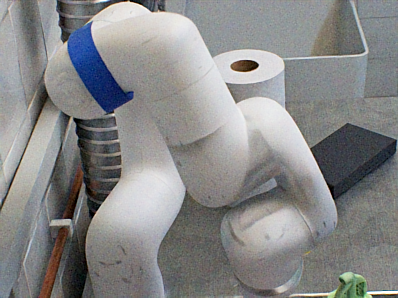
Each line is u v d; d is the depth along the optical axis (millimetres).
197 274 1291
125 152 1027
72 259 1479
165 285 1274
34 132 1223
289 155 850
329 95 2228
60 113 1271
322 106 1716
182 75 800
